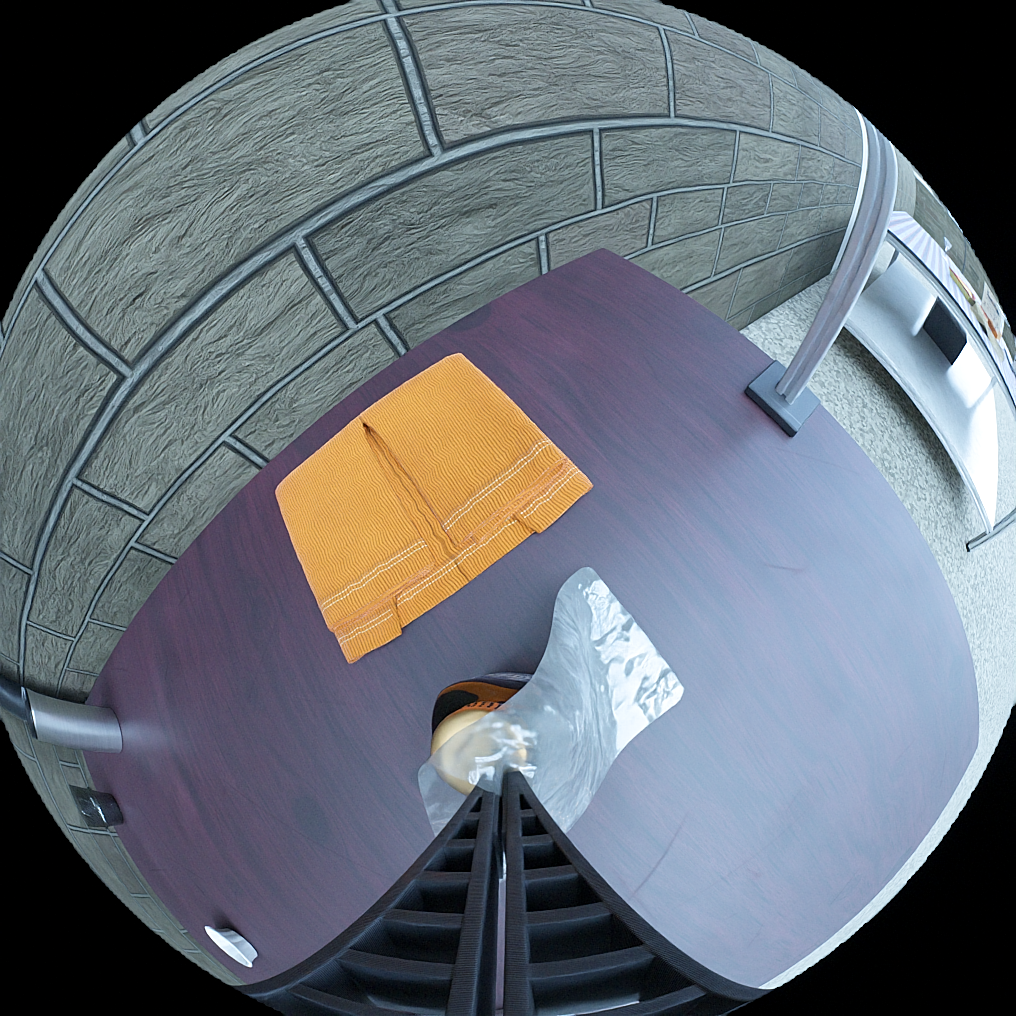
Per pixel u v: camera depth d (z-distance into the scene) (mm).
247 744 245
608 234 549
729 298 969
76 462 264
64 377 184
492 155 333
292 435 536
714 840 170
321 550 276
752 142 403
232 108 105
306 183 253
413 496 292
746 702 204
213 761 242
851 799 146
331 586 262
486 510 268
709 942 122
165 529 469
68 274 99
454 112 254
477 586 264
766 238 771
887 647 184
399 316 490
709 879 156
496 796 79
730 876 153
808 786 166
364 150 254
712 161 450
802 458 253
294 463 333
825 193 640
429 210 370
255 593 293
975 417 638
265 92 112
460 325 356
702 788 189
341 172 265
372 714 243
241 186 207
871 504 226
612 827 191
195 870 187
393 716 241
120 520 383
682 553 248
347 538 278
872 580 207
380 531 277
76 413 229
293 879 192
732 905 138
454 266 468
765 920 116
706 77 224
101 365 227
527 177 386
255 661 271
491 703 120
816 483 243
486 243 460
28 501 199
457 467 282
